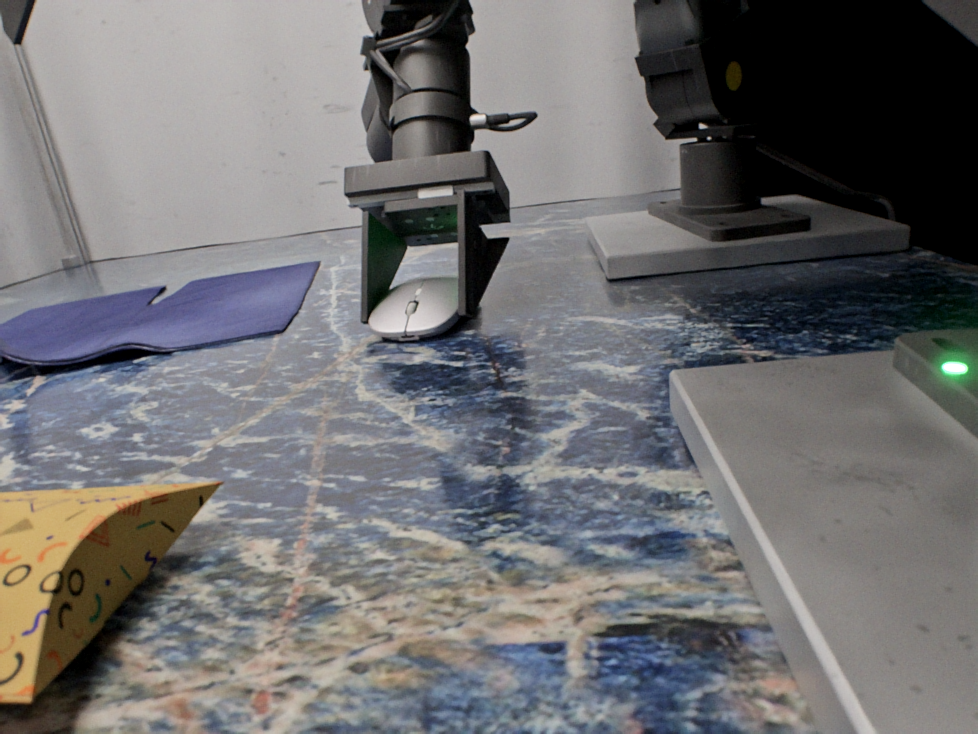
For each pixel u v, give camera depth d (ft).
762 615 0.483
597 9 2.833
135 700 0.479
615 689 0.438
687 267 1.502
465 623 0.518
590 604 0.520
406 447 0.833
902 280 1.246
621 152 3.030
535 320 1.298
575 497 0.672
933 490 0.502
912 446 0.567
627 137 3.004
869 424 0.614
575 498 0.671
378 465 0.796
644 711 0.418
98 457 0.926
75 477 0.871
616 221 1.989
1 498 0.675
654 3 1.491
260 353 1.328
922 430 0.590
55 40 3.078
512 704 0.437
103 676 0.507
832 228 1.504
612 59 2.893
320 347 1.313
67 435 1.026
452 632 0.510
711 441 0.627
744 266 1.495
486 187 1.338
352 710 0.449
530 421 0.859
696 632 0.476
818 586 0.421
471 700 0.445
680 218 1.733
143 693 0.485
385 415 0.940
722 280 1.410
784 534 0.477
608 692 0.436
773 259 1.480
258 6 2.952
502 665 0.471
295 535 0.670
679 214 1.762
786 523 0.489
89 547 0.548
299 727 0.440
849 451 0.573
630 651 0.468
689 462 0.708
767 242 1.468
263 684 0.481
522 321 1.303
